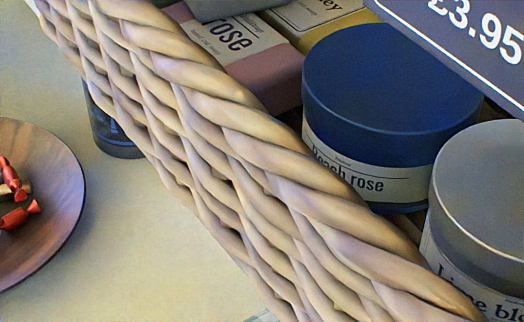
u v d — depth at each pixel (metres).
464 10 0.192
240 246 0.337
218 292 0.645
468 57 0.198
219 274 0.658
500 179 0.308
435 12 0.201
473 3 0.189
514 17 0.180
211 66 0.291
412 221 0.365
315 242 0.259
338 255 0.238
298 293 0.303
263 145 0.259
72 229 0.654
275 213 0.278
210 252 0.674
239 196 0.306
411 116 0.334
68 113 0.800
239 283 0.651
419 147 0.332
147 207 0.710
